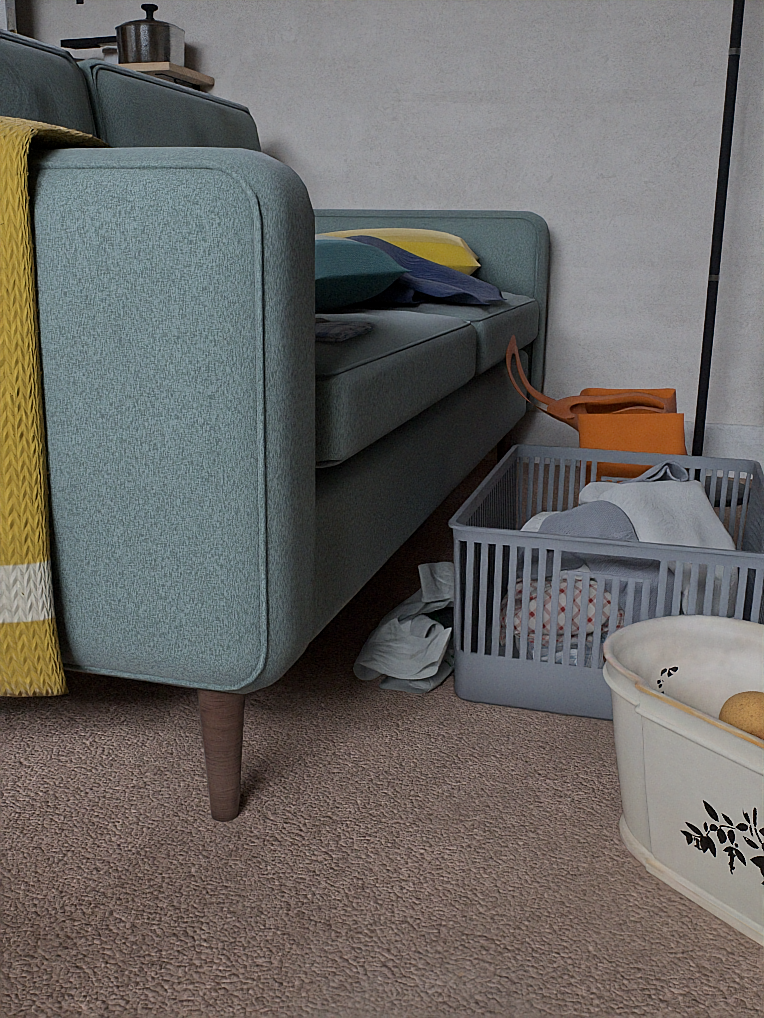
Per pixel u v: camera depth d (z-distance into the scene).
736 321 2.327
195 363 0.789
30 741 1.097
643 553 1.095
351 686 1.245
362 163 2.480
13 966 0.758
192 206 0.760
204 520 0.819
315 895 0.847
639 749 0.869
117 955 0.772
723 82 2.216
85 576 0.860
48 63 1.521
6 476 0.829
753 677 0.974
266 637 0.846
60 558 0.863
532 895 0.851
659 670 0.982
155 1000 0.726
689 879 0.849
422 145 2.429
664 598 1.102
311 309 0.845
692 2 2.196
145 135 1.784
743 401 2.365
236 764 0.940
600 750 1.097
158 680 0.885
